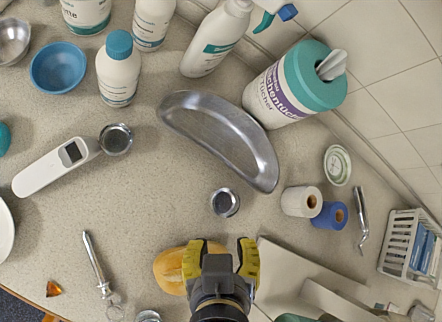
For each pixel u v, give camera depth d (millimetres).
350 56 362
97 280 338
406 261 509
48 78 337
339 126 531
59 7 351
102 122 369
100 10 321
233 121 447
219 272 163
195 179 419
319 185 527
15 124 313
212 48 336
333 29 334
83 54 332
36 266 304
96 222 350
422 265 551
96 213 351
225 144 446
